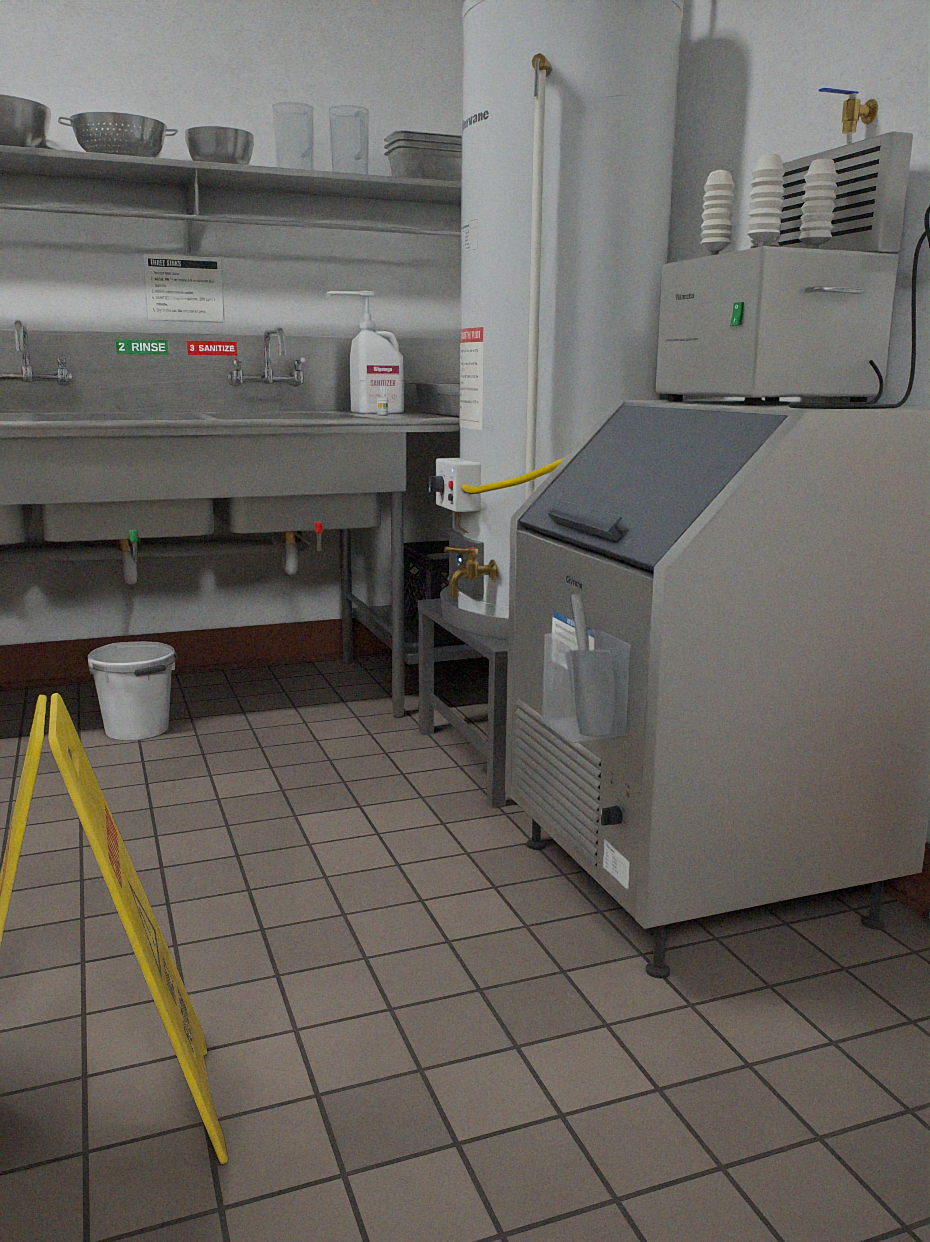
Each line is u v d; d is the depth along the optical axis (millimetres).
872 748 1795
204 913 1978
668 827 1676
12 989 1735
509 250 2304
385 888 2078
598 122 2201
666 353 2042
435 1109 1459
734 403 1961
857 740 1778
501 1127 1426
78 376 3193
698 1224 1268
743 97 2323
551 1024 1650
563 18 2153
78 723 3033
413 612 3269
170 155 3168
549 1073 1535
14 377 3071
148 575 3436
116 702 2857
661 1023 1655
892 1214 1287
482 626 2498
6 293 3098
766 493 1592
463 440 2548
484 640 2459
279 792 2546
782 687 1692
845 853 1831
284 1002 1702
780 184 1796
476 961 1824
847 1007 1702
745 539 1598
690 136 2526
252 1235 1247
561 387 2334
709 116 2448
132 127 2860
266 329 3243
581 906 2014
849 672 1736
